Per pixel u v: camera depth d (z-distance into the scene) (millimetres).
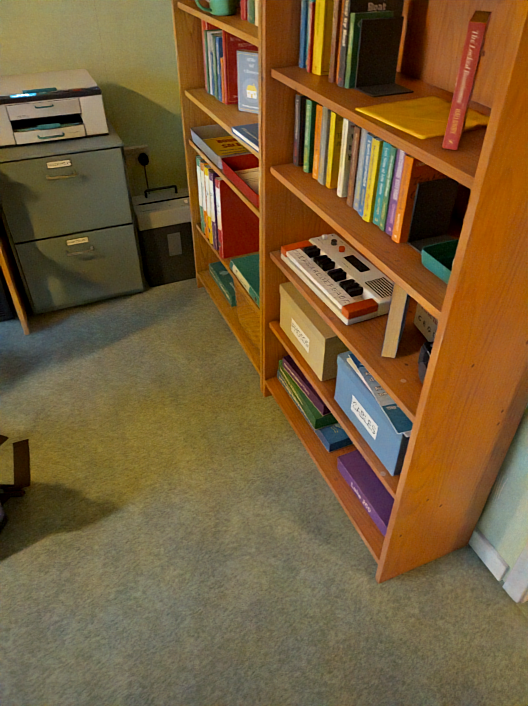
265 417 1946
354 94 1152
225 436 1876
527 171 789
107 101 2515
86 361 2181
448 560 1524
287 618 1399
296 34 1310
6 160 1976
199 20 1934
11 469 1765
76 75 2209
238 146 2080
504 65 686
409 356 1269
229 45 1791
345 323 1360
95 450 1827
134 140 2663
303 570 1500
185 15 1908
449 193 1110
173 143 2745
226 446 1842
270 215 1576
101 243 2304
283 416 1950
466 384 1059
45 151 2024
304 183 1393
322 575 1489
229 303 2344
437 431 1120
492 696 1263
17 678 1289
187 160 2213
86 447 1837
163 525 1607
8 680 1286
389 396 1299
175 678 1290
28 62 2308
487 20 789
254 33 1416
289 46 1319
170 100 2620
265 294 1740
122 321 2390
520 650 1341
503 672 1302
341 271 1477
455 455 1212
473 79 822
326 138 1314
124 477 1741
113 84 2483
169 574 1490
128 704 1248
